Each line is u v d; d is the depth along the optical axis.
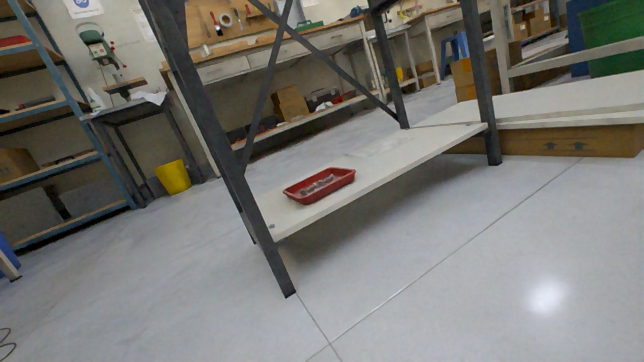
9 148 1.887
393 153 0.649
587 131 0.528
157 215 1.552
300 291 0.464
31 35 1.758
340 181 0.537
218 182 1.913
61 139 2.191
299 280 0.494
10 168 1.849
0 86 2.011
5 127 1.967
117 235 1.423
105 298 0.719
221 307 0.500
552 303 0.295
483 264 0.379
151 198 2.386
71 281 0.957
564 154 0.577
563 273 0.324
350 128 2.159
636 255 0.313
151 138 2.446
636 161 0.478
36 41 1.771
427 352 0.292
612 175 0.465
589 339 0.252
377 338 0.329
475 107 0.864
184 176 2.114
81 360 0.497
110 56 2.023
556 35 3.728
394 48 3.313
